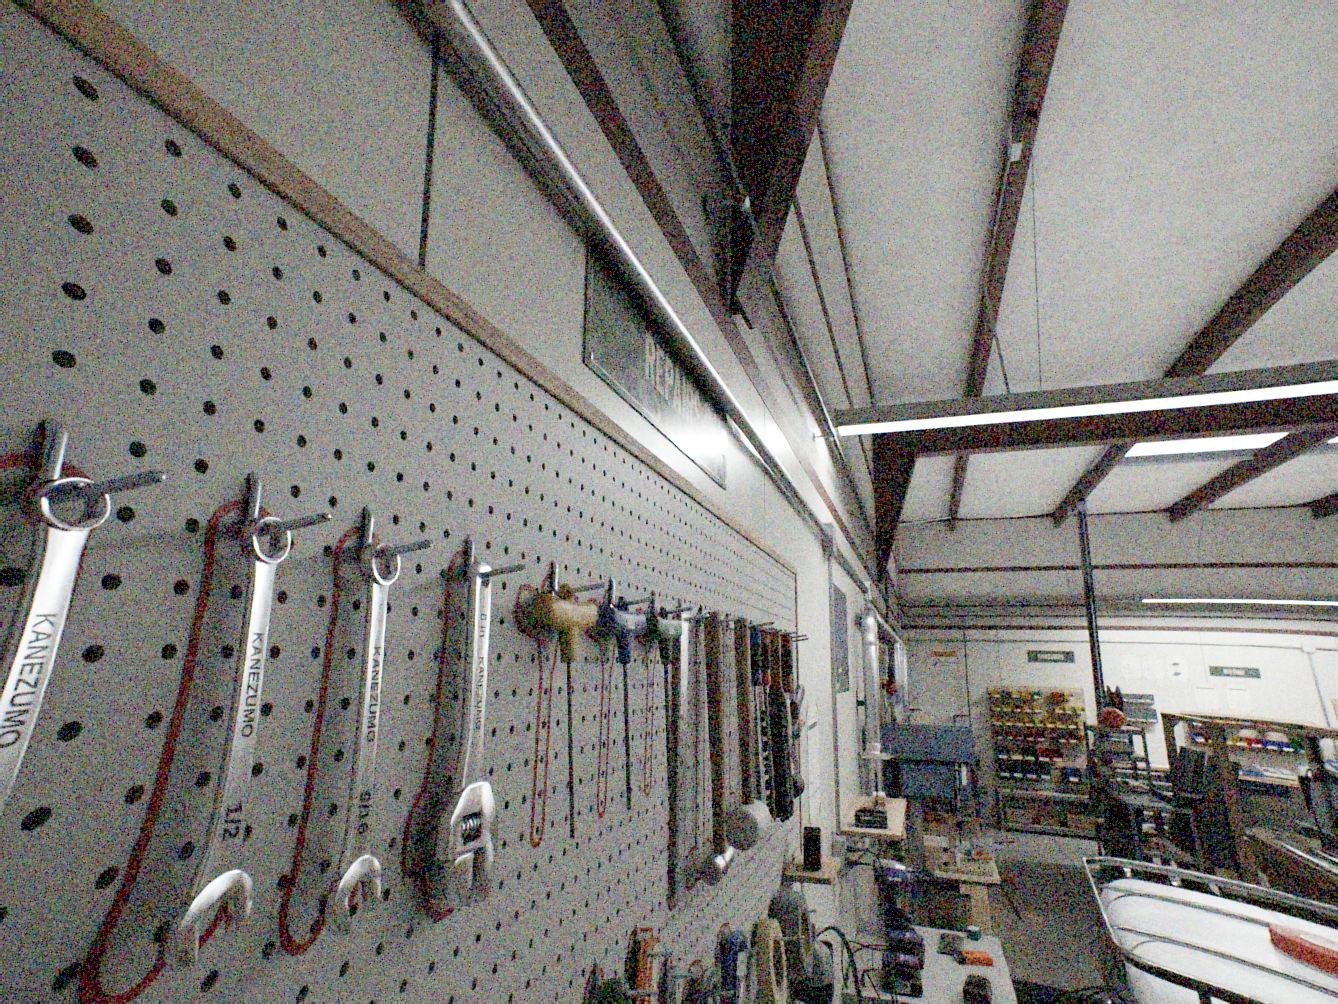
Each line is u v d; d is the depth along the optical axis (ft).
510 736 1.893
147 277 1.081
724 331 4.605
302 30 1.492
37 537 0.915
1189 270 14.235
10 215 0.972
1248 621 32.557
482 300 2.016
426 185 1.815
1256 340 17.074
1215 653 32.626
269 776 1.218
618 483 2.639
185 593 1.100
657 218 3.458
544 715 2.062
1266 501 32.062
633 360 3.047
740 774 4.140
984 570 35.824
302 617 1.287
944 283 14.508
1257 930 8.659
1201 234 13.044
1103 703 27.860
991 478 28.804
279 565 1.247
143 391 1.150
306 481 1.307
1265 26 9.327
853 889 10.030
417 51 1.816
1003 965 9.207
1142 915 8.746
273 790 1.225
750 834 3.617
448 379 1.710
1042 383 19.386
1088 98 10.028
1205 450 26.313
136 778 1.043
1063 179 11.514
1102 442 18.481
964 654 35.381
